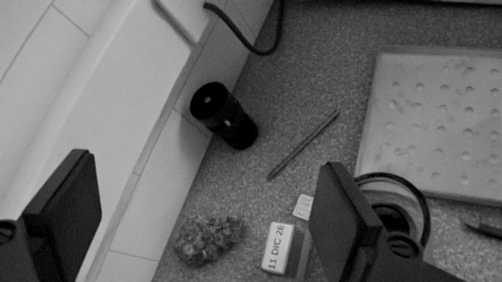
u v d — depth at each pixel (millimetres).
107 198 323
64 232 87
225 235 413
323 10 538
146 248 439
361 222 90
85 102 285
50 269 81
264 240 414
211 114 403
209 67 486
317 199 124
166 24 347
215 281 417
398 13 472
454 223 329
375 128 411
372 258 87
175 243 468
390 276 73
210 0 383
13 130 269
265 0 577
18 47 259
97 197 116
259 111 504
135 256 424
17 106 269
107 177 319
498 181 322
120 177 333
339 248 100
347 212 96
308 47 517
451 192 340
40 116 290
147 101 346
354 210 95
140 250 430
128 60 316
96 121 298
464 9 427
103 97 300
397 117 404
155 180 434
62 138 271
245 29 543
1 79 252
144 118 347
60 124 269
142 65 332
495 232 298
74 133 281
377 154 396
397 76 427
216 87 419
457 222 328
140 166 408
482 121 355
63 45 296
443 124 375
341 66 476
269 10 594
